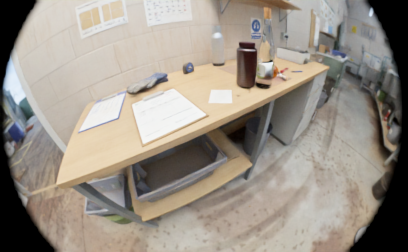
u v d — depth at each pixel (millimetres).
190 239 689
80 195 899
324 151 1105
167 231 741
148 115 448
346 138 1139
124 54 652
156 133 367
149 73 794
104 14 463
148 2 549
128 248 577
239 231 706
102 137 375
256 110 1539
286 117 1157
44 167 1100
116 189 881
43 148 1478
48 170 1074
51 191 813
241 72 520
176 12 661
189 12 696
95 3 396
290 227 626
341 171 832
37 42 278
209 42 882
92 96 656
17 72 234
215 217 827
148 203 698
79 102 618
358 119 1344
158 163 971
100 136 380
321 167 965
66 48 429
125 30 581
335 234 397
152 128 387
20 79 267
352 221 386
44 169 1068
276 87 549
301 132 1323
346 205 540
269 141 1398
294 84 572
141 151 320
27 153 1286
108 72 650
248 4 833
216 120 399
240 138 1499
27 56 261
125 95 636
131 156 308
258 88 550
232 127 1538
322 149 1135
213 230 740
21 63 242
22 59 239
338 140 1160
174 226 779
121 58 654
